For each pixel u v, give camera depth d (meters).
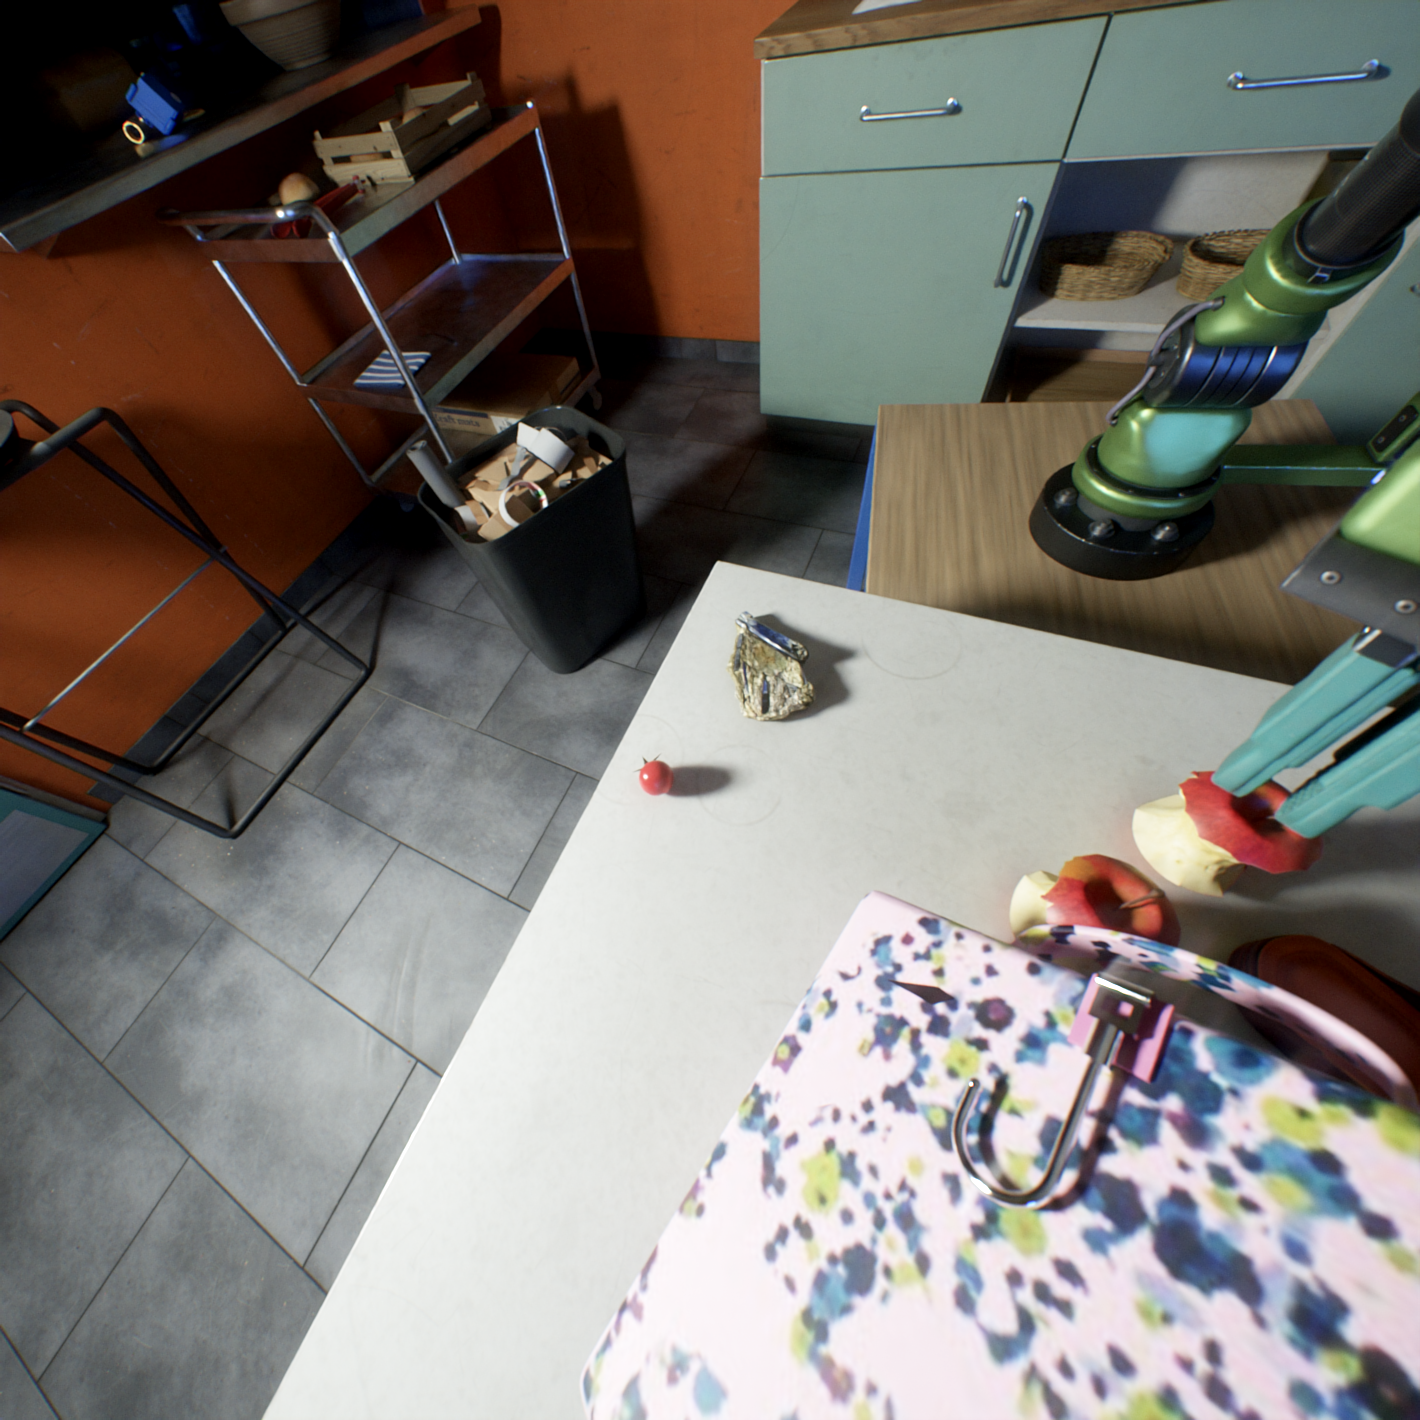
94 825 1.397
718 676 0.481
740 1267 0.225
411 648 1.596
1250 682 0.402
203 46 3.690
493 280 1.742
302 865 1.279
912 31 1.021
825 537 1.560
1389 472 0.167
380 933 1.162
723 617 0.515
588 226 1.983
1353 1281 0.144
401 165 1.276
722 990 0.352
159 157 1.069
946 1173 0.208
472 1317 0.290
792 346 1.565
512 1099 0.339
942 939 0.271
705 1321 0.220
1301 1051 0.282
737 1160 0.255
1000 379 1.641
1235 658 0.587
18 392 1.125
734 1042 0.336
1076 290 1.305
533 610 1.208
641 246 1.959
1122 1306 0.163
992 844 0.372
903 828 0.387
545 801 1.263
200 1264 0.914
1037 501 0.711
